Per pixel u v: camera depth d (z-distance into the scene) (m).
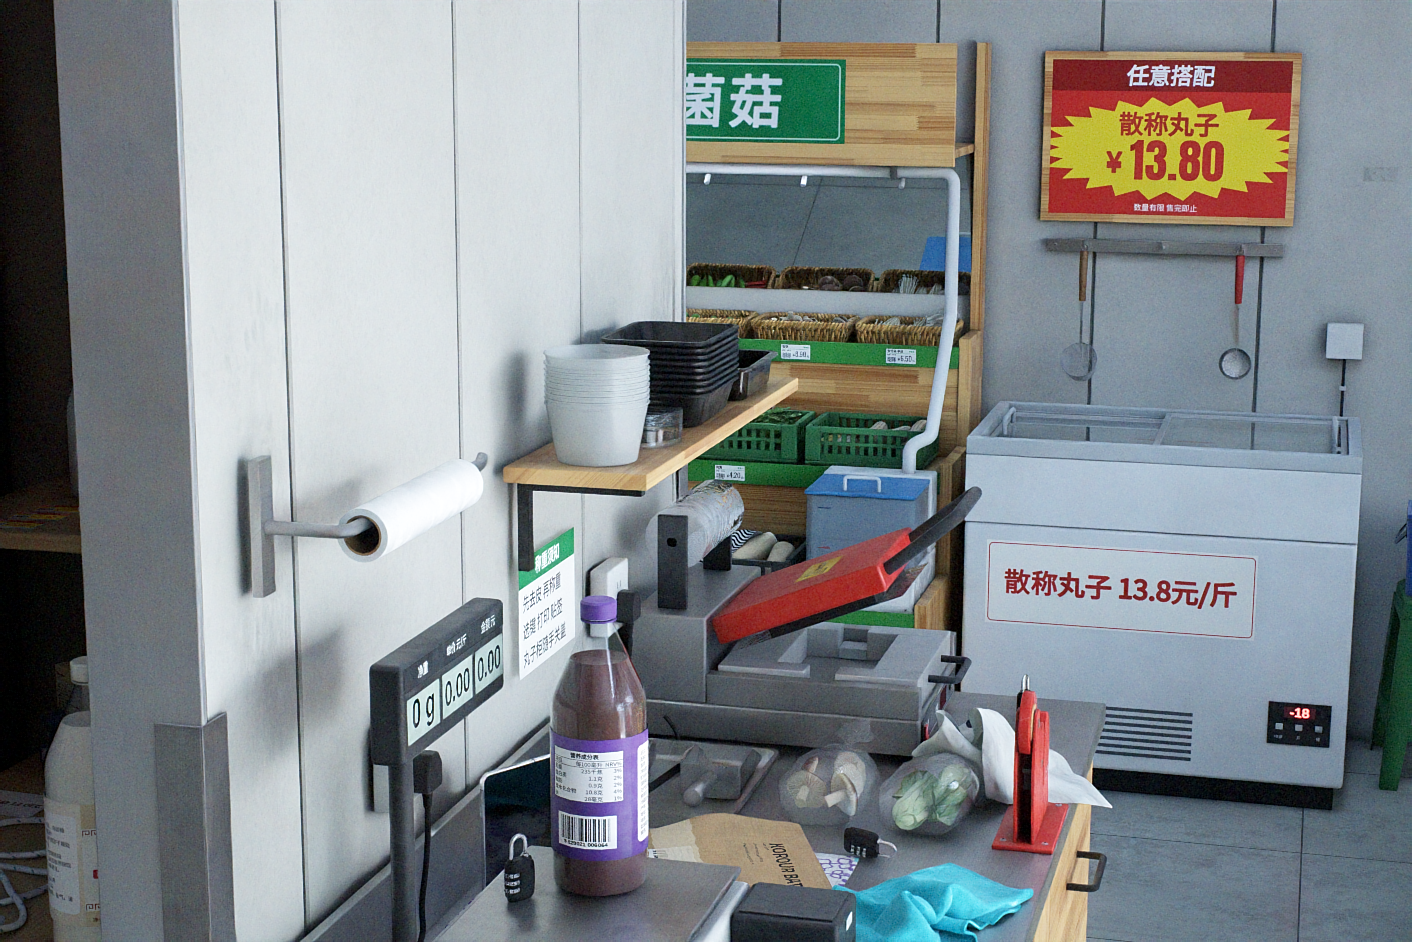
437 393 2.355
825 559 3.088
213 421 1.879
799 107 5.446
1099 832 5.091
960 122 5.741
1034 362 5.806
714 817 2.614
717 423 2.807
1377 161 5.498
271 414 1.983
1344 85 5.485
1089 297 5.739
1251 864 4.900
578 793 2.109
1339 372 5.614
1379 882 4.800
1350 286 5.569
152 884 1.925
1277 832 5.097
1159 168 5.611
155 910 1.929
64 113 1.812
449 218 2.361
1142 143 5.610
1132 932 4.528
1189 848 4.994
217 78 1.853
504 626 2.592
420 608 2.342
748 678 2.917
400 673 1.913
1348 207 5.536
